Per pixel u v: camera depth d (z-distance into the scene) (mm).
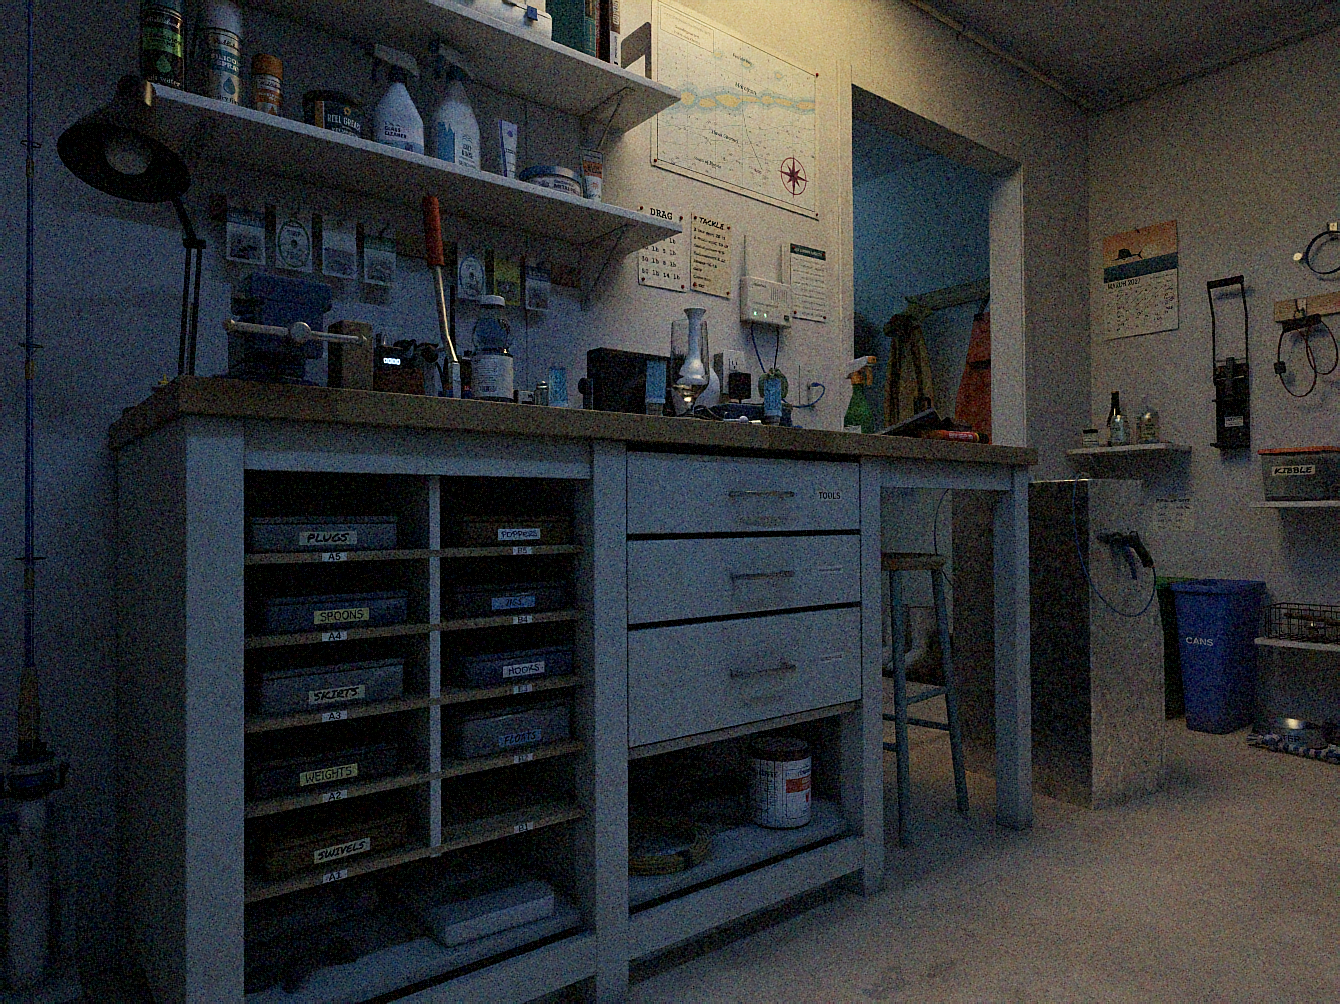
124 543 1366
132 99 1154
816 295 2551
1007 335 3314
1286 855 1883
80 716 1421
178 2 1381
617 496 1332
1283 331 3014
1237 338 3189
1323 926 1558
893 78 2800
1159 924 1570
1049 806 2211
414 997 1131
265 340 975
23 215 1384
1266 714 3114
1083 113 3597
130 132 1141
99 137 1171
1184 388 3328
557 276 1982
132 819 1288
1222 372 3223
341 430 1083
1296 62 3048
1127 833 2020
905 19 2844
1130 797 2255
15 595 1371
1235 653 2944
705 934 1544
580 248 2039
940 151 3150
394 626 1143
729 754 2314
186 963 961
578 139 2042
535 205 1779
